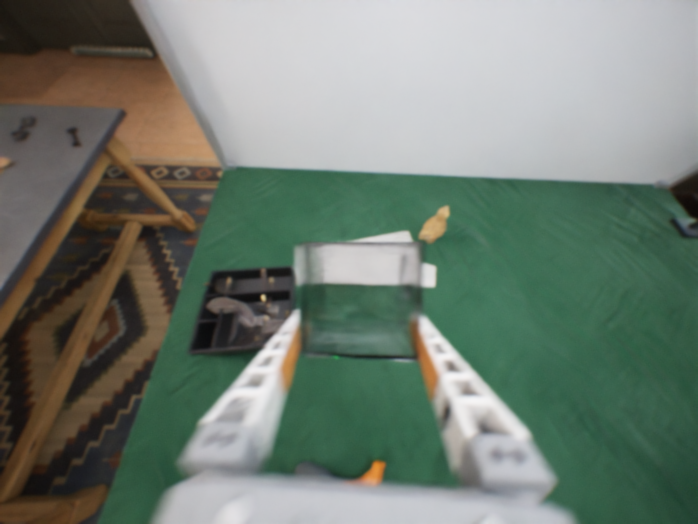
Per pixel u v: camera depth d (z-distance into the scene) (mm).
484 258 585
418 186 685
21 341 1301
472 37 419
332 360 471
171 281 1478
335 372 461
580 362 483
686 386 469
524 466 73
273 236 596
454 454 94
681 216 662
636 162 647
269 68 471
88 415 1161
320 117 558
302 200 650
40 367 1248
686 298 553
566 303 539
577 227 635
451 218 637
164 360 462
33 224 734
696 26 400
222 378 451
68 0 2289
